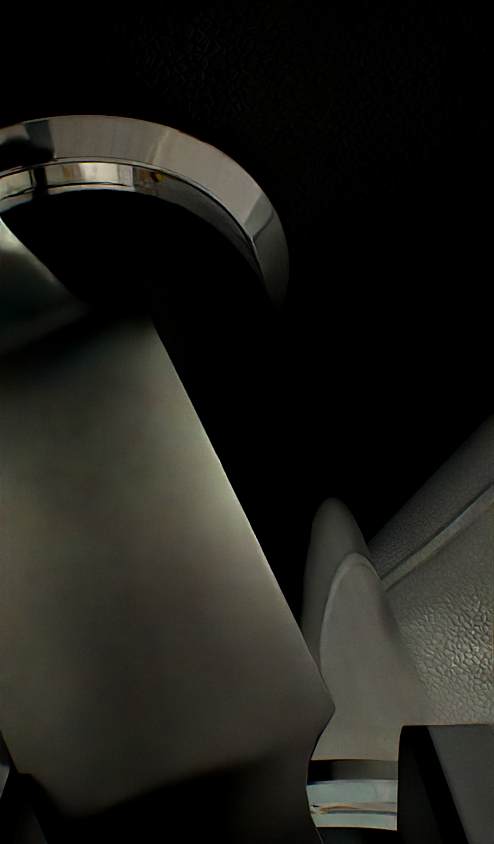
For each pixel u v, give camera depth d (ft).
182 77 0.720
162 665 0.311
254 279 0.741
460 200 0.848
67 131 0.710
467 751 0.313
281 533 0.568
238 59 0.720
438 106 0.783
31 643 0.310
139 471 0.323
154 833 0.304
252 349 0.667
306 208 0.818
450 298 0.919
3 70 0.688
